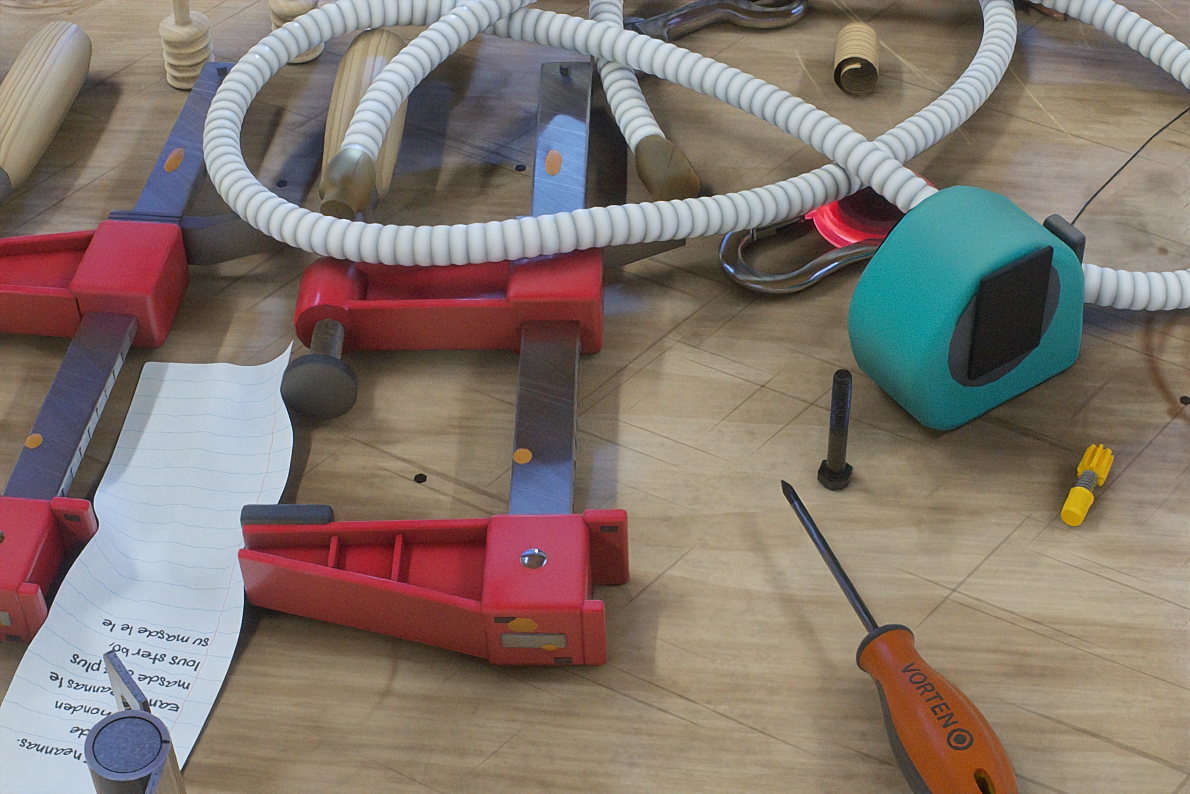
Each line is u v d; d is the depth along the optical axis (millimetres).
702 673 620
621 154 800
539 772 595
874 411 697
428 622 619
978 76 807
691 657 624
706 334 726
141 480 680
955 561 649
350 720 610
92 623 632
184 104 831
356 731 607
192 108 797
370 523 632
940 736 569
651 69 795
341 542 635
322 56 852
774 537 658
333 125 776
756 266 751
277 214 718
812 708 609
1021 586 641
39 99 794
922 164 792
